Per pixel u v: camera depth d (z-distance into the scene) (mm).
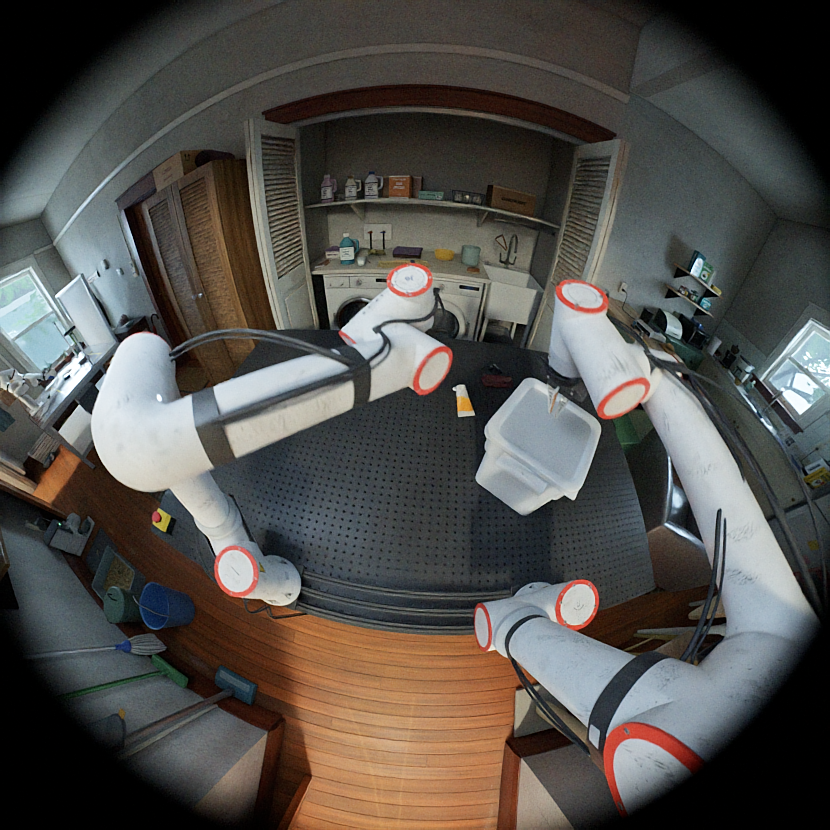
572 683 102
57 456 976
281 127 660
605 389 219
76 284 803
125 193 684
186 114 449
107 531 803
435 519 688
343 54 406
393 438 882
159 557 876
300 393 192
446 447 864
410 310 419
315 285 1990
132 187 676
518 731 395
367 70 503
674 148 564
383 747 379
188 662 476
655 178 845
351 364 271
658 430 214
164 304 1733
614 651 109
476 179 1502
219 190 724
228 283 1130
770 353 768
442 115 1082
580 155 705
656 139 594
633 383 195
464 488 770
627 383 196
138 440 121
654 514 684
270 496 694
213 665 528
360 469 793
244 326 1364
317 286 2034
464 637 878
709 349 1493
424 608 489
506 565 582
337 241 2038
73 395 887
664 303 1665
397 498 732
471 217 1776
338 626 898
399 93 617
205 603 792
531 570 563
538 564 573
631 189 1026
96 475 1072
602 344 231
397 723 495
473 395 1039
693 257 1081
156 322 1832
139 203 858
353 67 482
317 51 374
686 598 670
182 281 1091
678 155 587
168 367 221
